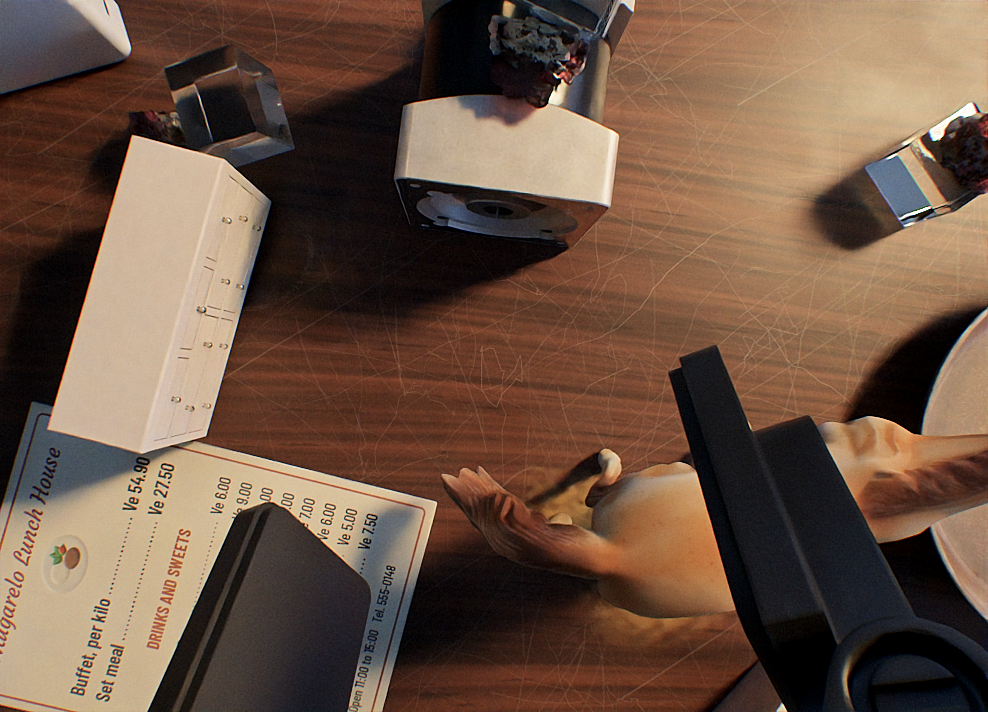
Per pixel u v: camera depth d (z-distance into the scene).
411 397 0.326
